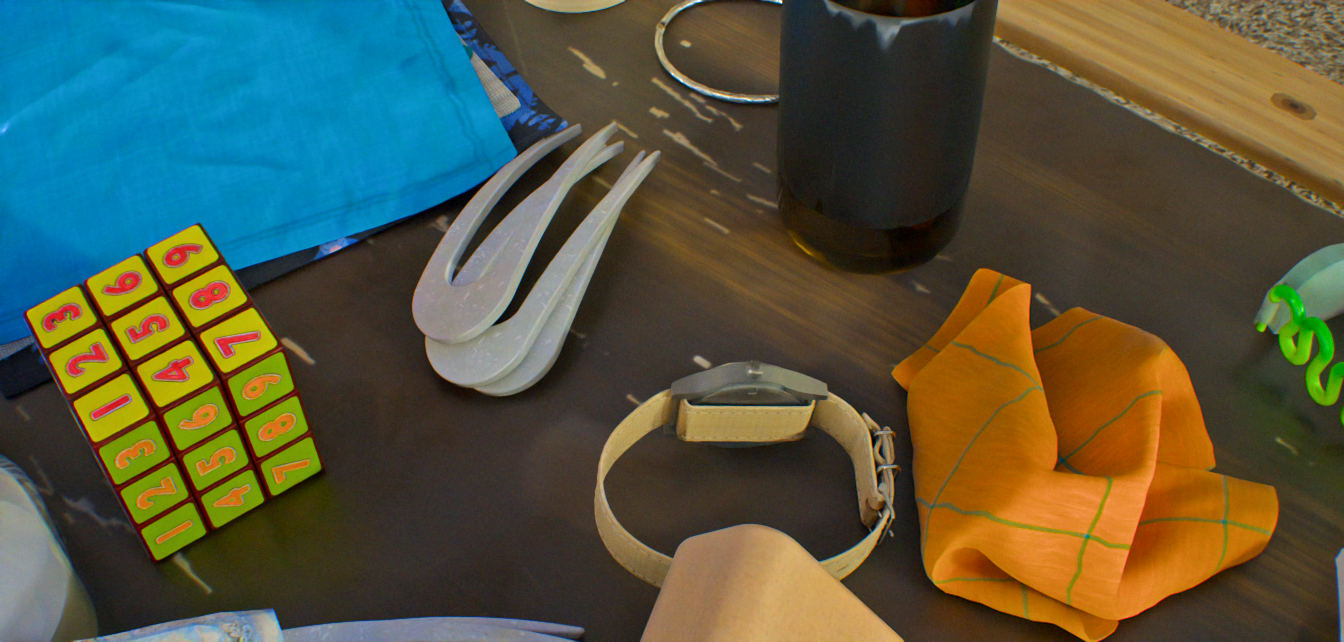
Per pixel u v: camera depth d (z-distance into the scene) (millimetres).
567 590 420
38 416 463
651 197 513
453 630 394
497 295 457
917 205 462
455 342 458
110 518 438
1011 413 417
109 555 430
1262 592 410
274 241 501
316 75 551
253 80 551
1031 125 530
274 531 434
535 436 453
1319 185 924
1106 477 392
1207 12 1972
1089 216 502
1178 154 519
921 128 437
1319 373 440
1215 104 957
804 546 426
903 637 407
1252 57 985
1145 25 1007
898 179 452
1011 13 1017
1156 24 1008
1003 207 505
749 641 343
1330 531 422
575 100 544
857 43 416
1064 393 442
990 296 476
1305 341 440
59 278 493
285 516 438
